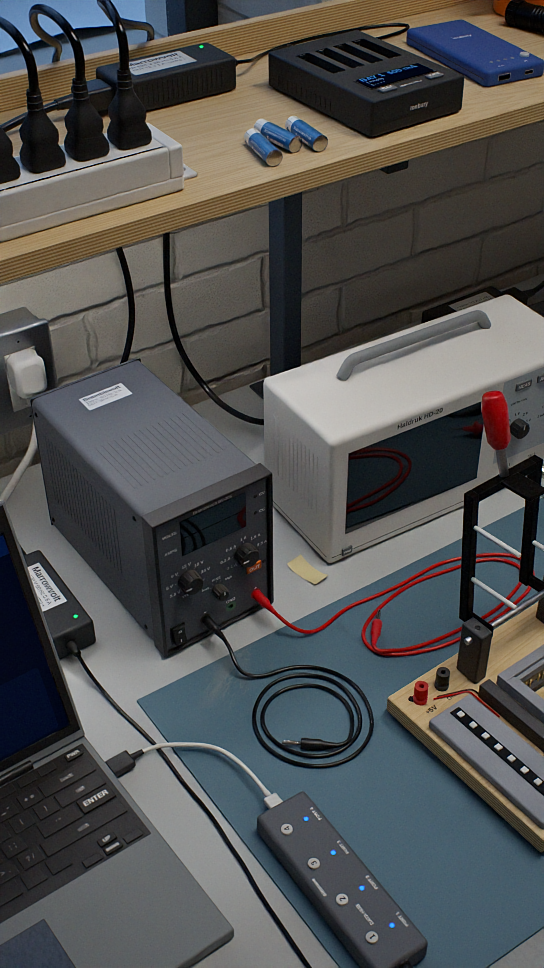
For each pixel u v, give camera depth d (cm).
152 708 102.2
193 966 84.0
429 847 91.2
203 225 127.8
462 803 94.3
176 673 105.6
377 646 107.6
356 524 114.5
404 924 83.5
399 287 150.3
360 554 117.6
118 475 102.2
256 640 108.4
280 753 98.3
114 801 93.3
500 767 92.8
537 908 87.0
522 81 108.6
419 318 155.7
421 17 123.0
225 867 90.3
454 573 115.0
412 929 83.2
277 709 102.0
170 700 102.9
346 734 99.8
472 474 120.2
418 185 142.6
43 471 116.5
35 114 83.2
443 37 113.4
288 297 127.4
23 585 92.7
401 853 90.8
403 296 151.7
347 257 142.4
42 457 115.0
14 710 94.1
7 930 84.8
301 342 145.8
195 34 110.6
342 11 118.3
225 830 92.9
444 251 151.4
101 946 83.8
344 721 100.9
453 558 116.1
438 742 96.0
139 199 89.2
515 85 107.8
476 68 107.5
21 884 87.7
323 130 100.0
